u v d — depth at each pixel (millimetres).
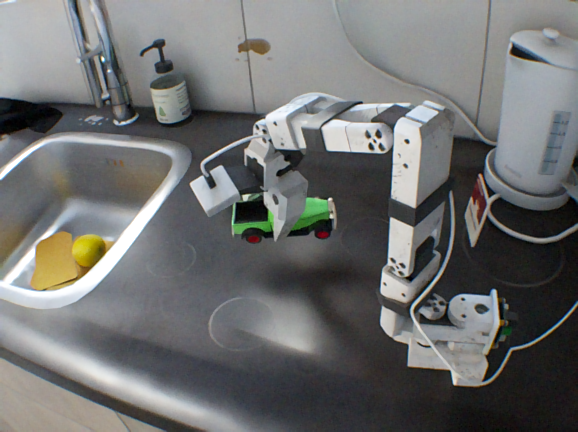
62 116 994
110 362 505
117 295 582
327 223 572
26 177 891
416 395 445
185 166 782
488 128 755
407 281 422
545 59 510
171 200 719
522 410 413
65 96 1032
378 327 514
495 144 754
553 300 509
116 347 521
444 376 457
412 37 704
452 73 718
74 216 987
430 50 707
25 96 1077
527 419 404
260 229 579
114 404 481
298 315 537
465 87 725
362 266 584
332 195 693
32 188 911
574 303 500
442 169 366
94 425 606
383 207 664
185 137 857
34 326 550
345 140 374
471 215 603
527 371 445
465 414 421
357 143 366
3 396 767
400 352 486
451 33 677
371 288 557
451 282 550
